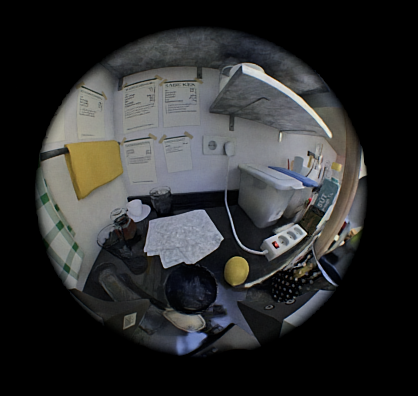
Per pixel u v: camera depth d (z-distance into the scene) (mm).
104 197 245
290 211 300
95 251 155
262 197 274
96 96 106
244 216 358
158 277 158
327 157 497
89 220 165
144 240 250
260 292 117
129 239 242
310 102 163
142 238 255
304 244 190
